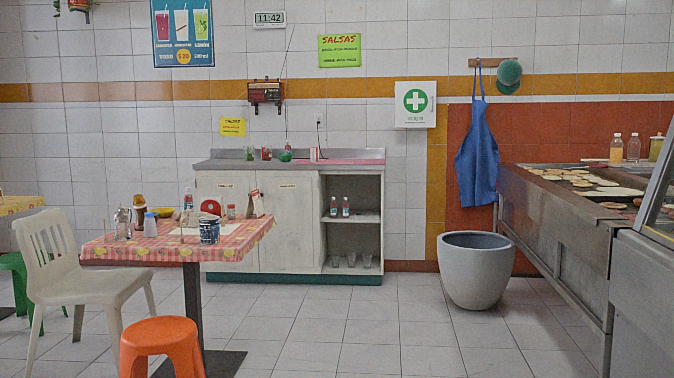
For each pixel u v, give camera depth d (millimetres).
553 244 2463
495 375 2575
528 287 3785
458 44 3844
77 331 3001
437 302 3523
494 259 3167
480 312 3347
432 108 3778
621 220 1820
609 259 1751
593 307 1980
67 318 3335
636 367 1607
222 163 3806
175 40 4052
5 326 3225
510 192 3161
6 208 3167
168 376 2589
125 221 2316
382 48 3905
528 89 3845
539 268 2596
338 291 3753
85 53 4147
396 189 4067
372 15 3874
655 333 1451
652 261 1469
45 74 4210
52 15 4124
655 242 1556
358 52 3925
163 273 4206
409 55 3894
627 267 1622
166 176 4245
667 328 1388
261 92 3940
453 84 3894
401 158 4024
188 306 2575
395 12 3854
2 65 4235
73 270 2841
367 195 4092
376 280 3850
